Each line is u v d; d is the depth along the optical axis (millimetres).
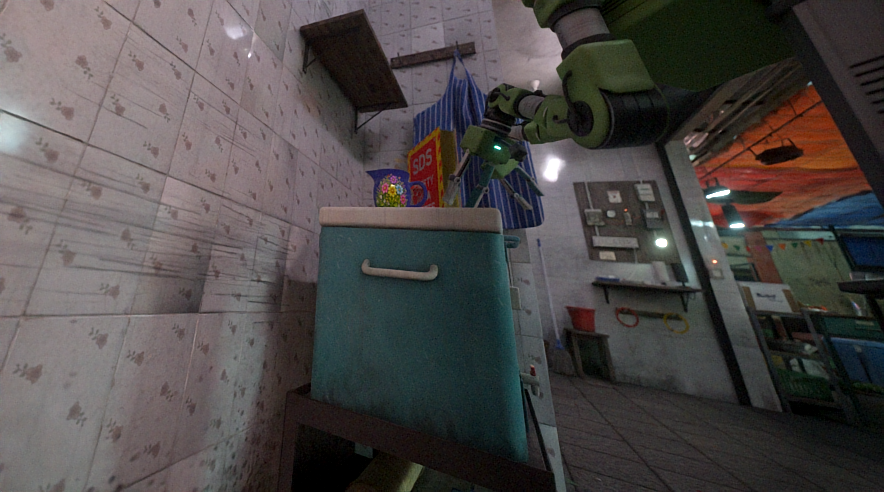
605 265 3675
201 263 672
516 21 2976
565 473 1250
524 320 1126
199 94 714
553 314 3543
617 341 3416
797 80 3205
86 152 499
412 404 638
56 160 463
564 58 550
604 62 494
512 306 688
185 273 635
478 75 1525
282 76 1029
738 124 4002
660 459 1494
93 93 517
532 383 935
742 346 3045
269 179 912
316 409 680
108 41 548
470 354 625
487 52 1548
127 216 545
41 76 458
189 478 597
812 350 3410
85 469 456
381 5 1960
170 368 586
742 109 3763
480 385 603
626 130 467
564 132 568
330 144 1299
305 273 1030
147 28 616
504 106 760
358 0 1835
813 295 7682
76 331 463
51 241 449
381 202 912
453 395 615
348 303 760
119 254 528
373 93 1473
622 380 3300
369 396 675
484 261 670
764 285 3165
